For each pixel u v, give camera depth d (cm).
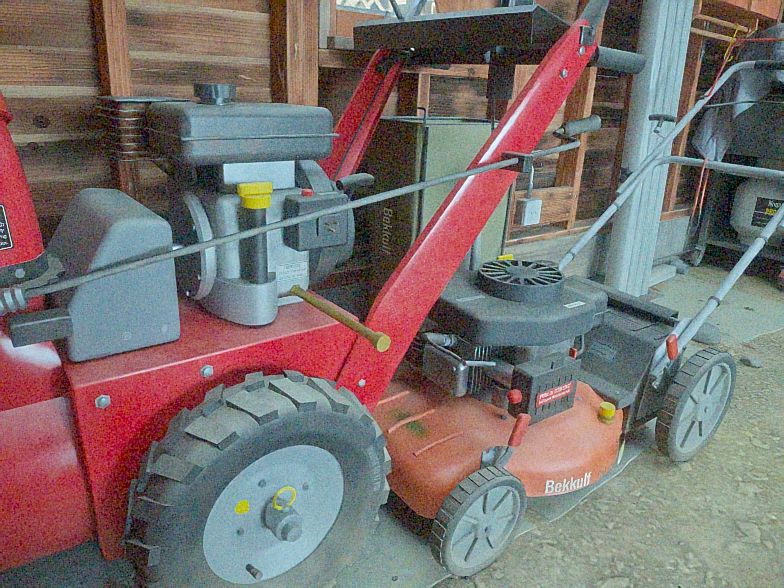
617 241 222.4
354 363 95.8
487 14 96.5
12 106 110.2
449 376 112.4
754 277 275.3
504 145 95.8
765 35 240.8
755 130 253.0
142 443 77.5
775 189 259.5
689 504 117.2
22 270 72.4
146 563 68.3
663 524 111.4
